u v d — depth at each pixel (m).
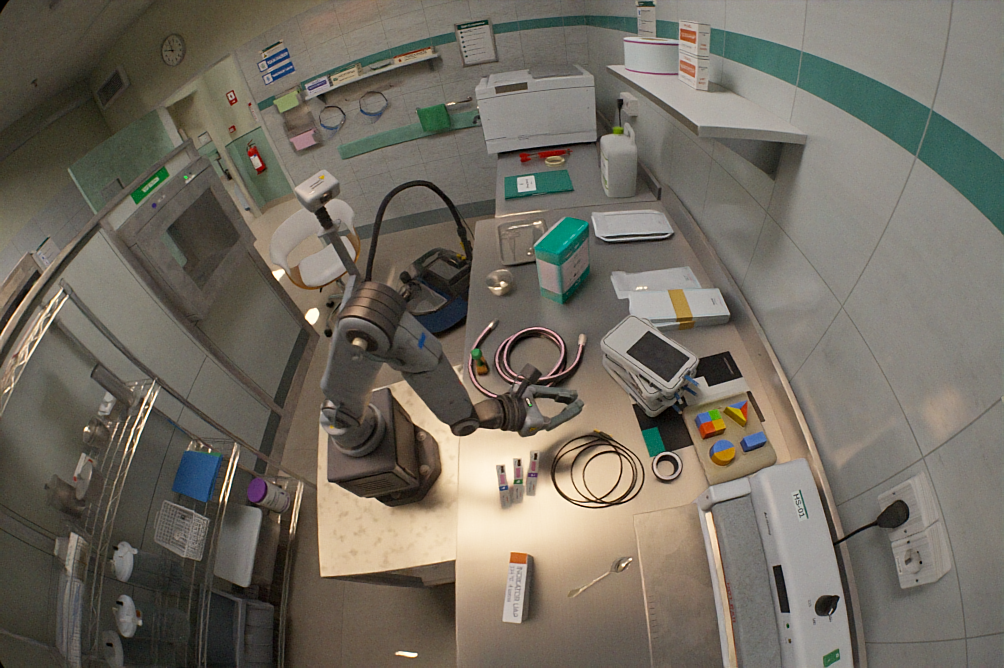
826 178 0.448
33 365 0.406
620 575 0.553
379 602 1.231
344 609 1.204
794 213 0.568
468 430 0.542
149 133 1.622
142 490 0.802
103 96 1.233
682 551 0.506
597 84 1.947
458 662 0.474
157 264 0.944
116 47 0.977
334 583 1.287
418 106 2.222
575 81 1.490
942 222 0.232
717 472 0.627
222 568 0.978
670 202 1.191
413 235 2.994
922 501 0.256
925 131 0.212
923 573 0.209
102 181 1.262
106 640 0.302
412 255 2.794
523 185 1.510
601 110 2.021
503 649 0.487
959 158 0.174
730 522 0.457
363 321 0.343
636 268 1.059
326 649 1.067
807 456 0.562
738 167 0.737
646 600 0.464
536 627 0.510
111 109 1.381
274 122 2.096
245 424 1.517
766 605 0.358
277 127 2.135
